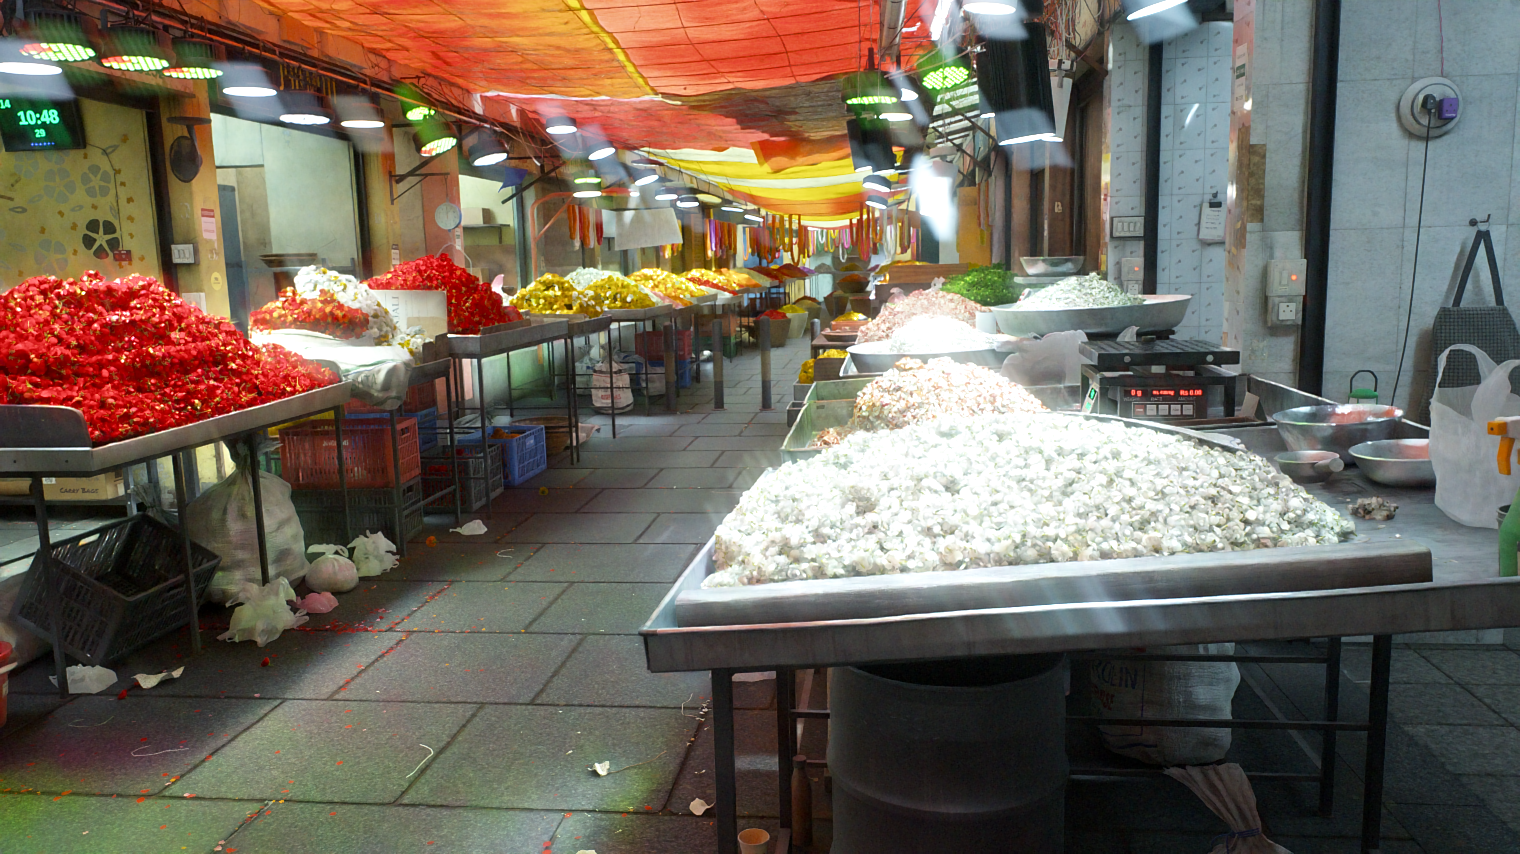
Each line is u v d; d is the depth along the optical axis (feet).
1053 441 6.009
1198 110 18.287
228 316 20.215
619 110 31.386
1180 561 4.880
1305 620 4.273
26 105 19.167
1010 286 23.510
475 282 20.618
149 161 19.244
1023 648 4.458
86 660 12.109
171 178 19.244
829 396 13.222
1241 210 11.623
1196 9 17.746
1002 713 5.799
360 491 16.976
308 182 26.669
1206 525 5.081
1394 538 5.433
